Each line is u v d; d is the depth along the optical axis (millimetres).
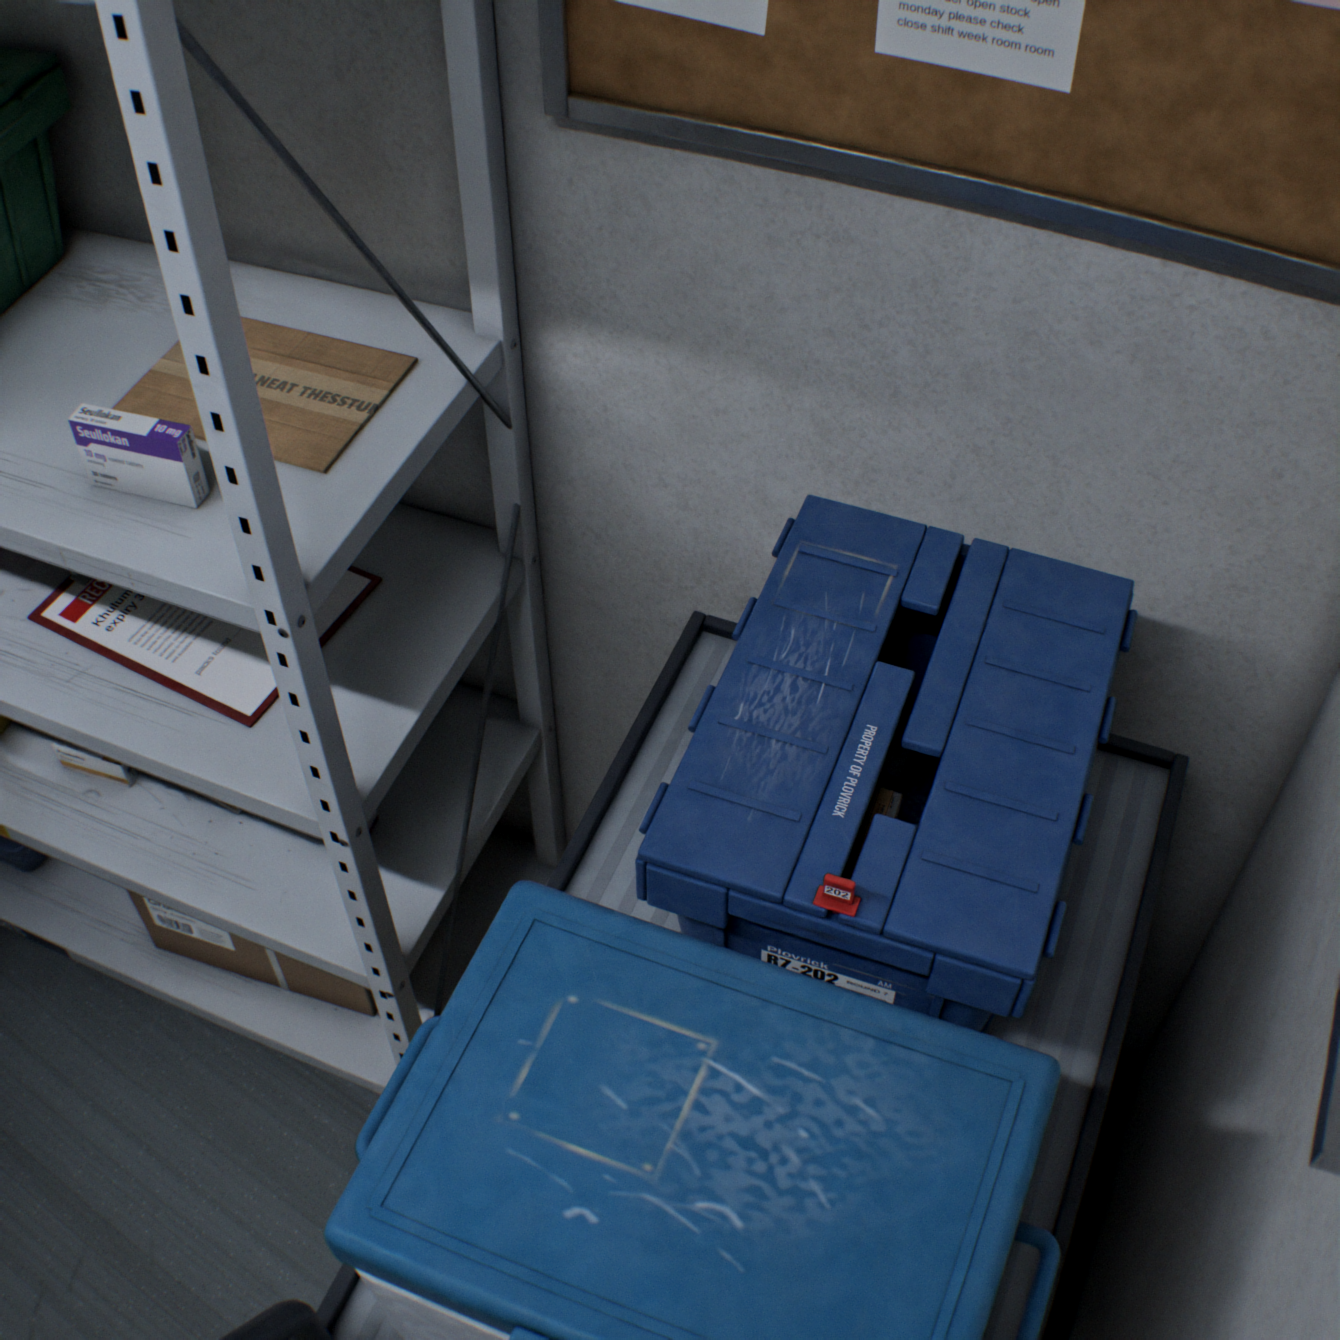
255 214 1471
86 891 2055
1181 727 1483
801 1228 854
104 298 1485
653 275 1343
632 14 1142
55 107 1407
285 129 1377
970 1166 877
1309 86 972
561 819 2031
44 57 1380
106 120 1452
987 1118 897
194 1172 1917
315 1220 1877
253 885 1709
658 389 1439
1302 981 1097
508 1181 875
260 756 1464
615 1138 893
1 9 1392
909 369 1308
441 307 1457
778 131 1171
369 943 1558
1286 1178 939
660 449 1494
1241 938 1448
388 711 1501
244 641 1557
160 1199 1891
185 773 1455
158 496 1276
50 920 2022
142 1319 1782
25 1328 1766
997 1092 908
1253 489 1250
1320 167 1011
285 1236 1862
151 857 1734
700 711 1166
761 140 1174
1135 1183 1609
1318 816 1238
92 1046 2037
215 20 1312
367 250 1133
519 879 2070
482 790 1797
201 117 1404
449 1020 946
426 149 1334
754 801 1098
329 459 1305
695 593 1625
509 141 1295
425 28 1239
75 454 1324
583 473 1560
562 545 1653
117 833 1756
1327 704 1351
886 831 1081
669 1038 937
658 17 1136
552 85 1209
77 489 1293
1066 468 1316
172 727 1489
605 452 1526
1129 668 1455
